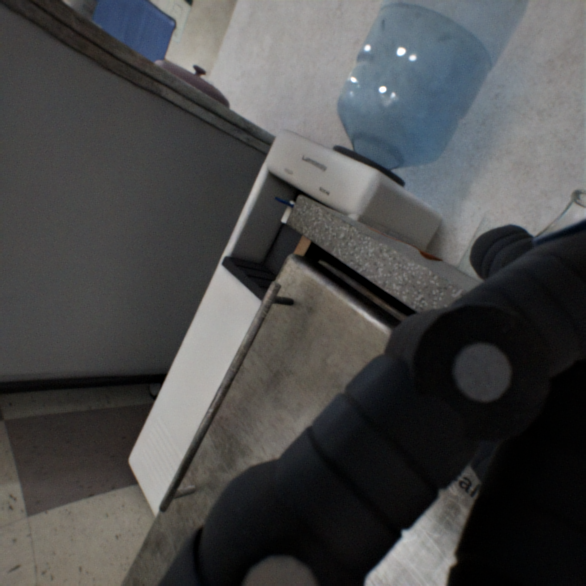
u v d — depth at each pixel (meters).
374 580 0.385
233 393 0.535
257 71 1.542
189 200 1.095
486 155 0.970
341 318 0.440
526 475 0.077
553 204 0.871
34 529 0.933
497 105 0.968
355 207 0.759
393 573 0.375
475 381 0.071
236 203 1.196
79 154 0.877
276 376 0.491
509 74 0.960
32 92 0.783
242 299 0.927
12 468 1.026
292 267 0.493
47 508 0.977
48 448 1.109
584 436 0.078
